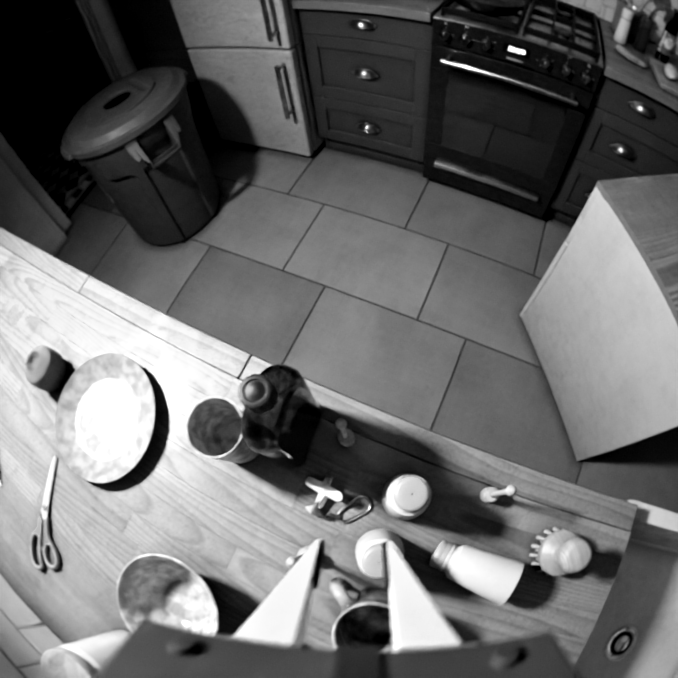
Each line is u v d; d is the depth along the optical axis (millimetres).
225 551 477
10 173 1397
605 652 541
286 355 1574
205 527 491
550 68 1059
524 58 1075
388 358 1544
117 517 496
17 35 2203
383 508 494
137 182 1412
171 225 1690
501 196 1723
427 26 1146
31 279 695
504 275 1661
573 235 1063
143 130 1210
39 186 1653
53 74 2437
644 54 1005
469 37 1090
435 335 1570
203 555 475
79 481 519
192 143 1516
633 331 891
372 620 426
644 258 783
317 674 61
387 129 1708
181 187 1579
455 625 419
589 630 388
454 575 415
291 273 1726
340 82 1554
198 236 1849
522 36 1014
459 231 1765
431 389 1484
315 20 1277
